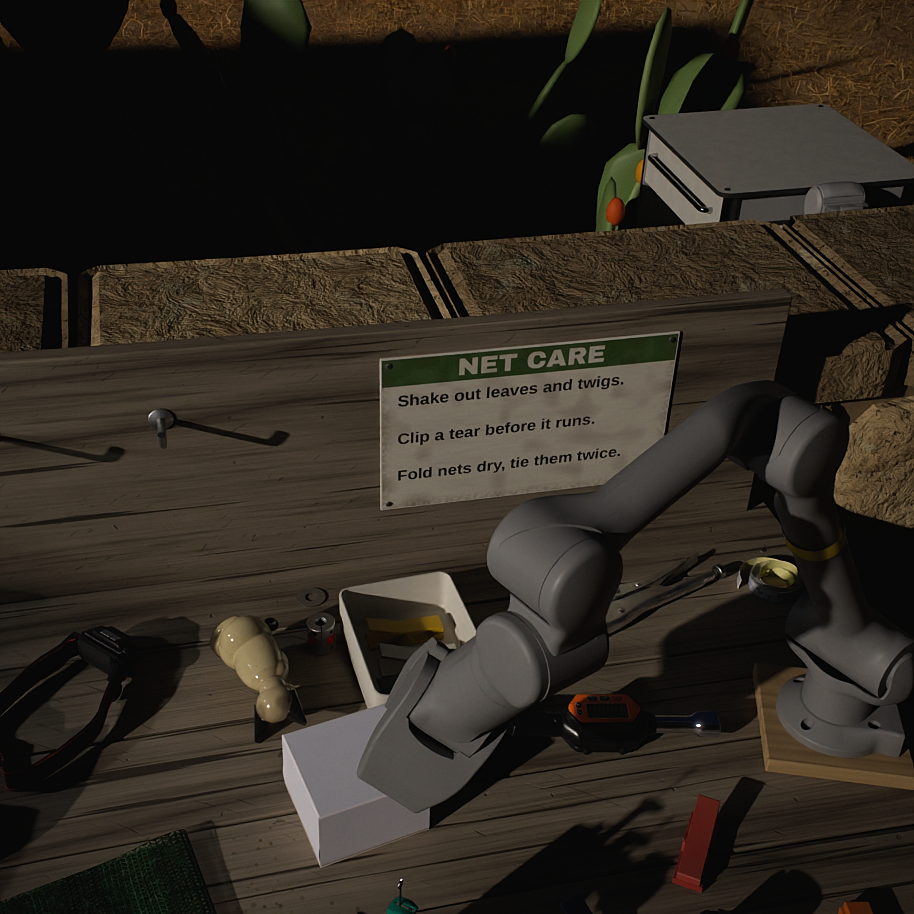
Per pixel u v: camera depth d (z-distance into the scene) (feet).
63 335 4.940
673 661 4.364
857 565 5.750
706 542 4.939
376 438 4.481
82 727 4.031
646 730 3.982
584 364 4.503
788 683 4.160
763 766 3.984
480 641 2.793
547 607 2.560
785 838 3.757
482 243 5.807
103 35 12.159
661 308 4.463
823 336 5.091
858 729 3.953
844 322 5.199
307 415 4.358
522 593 2.622
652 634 4.479
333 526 4.659
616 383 4.585
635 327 4.479
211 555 4.600
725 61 9.652
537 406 4.558
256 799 3.803
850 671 3.815
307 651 4.346
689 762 3.984
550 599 2.547
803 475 2.935
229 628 4.137
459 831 3.728
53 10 12.043
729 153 8.431
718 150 8.474
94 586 4.554
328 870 3.602
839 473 5.447
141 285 5.284
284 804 3.790
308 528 4.636
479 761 3.151
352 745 3.714
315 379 4.284
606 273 5.528
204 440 4.317
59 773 3.872
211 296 5.226
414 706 3.129
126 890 3.516
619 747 3.972
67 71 12.086
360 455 4.507
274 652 4.089
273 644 4.116
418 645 4.367
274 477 4.472
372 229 12.432
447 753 3.177
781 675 4.246
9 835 3.682
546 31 21.066
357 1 22.139
